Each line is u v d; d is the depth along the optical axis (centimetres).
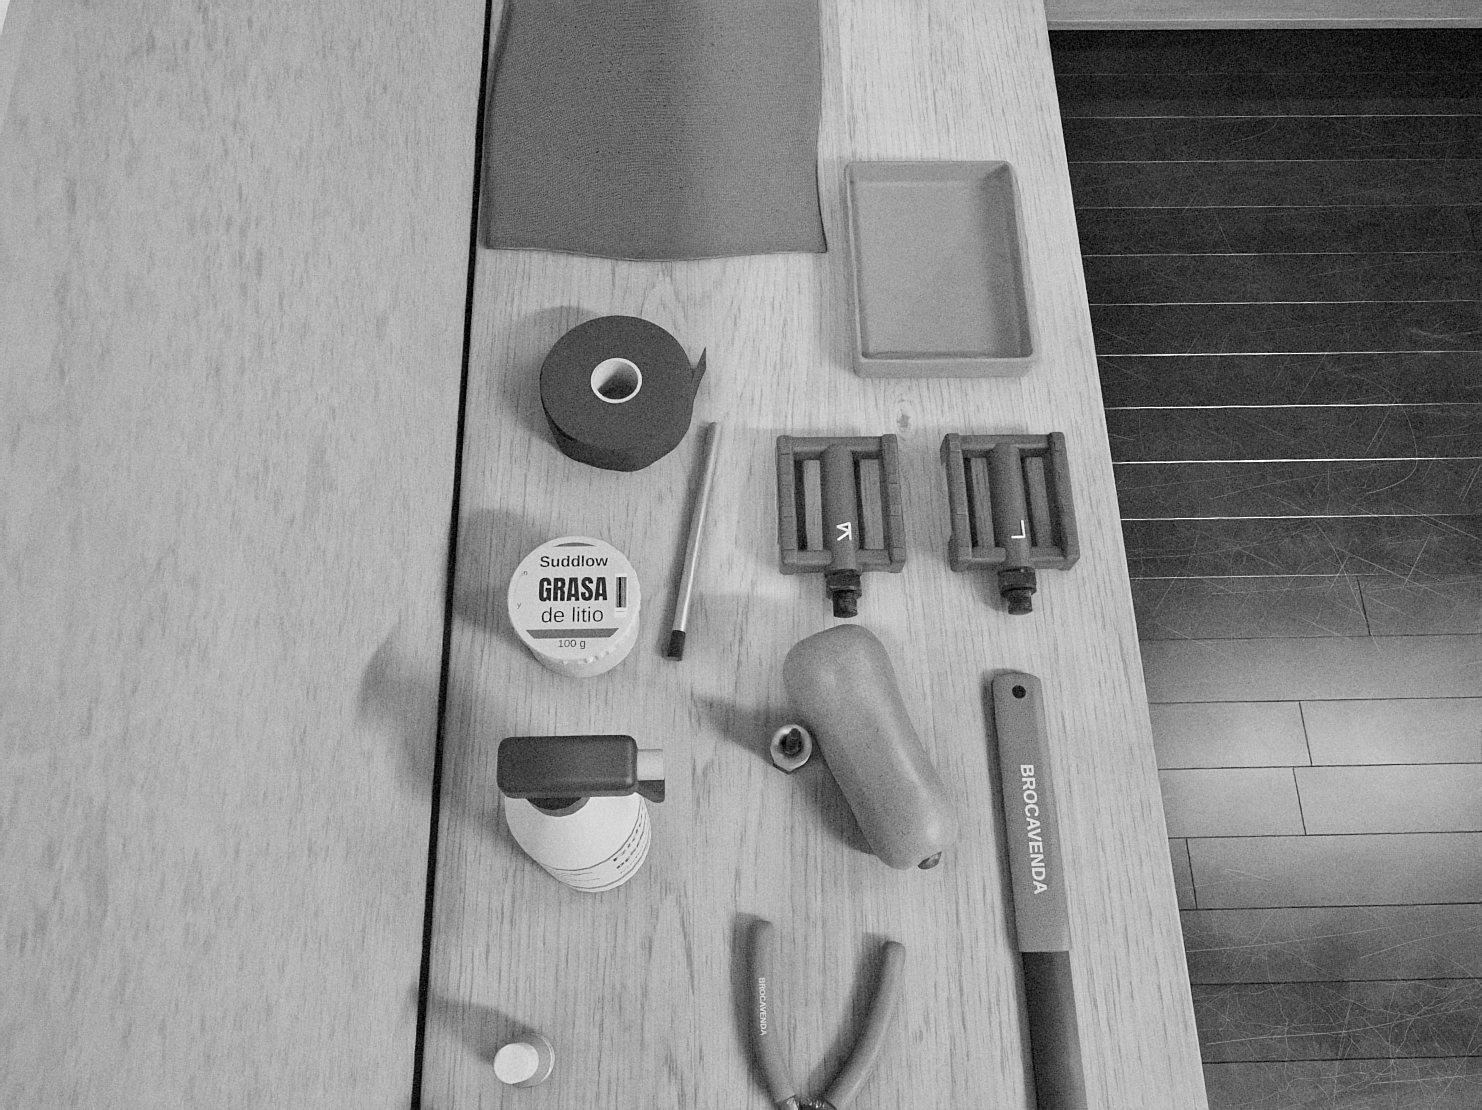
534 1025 61.3
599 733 66.7
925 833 60.8
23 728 26.8
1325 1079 135.1
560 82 82.5
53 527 28.2
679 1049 61.0
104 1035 30.2
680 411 70.7
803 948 62.9
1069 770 66.5
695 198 79.2
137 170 32.6
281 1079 42.4
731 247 77.8
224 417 38.2
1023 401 74.8
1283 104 184.8
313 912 46.0
